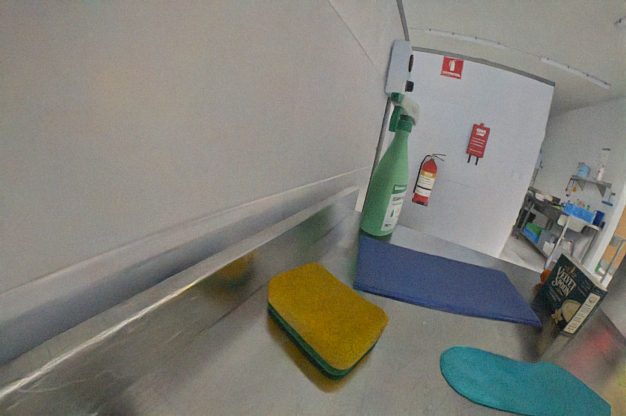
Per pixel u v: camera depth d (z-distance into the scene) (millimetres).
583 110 2349
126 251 141
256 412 114
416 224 2262
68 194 93
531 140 1532
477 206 1927
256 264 216
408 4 1999
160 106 136
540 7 1109
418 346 188
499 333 204
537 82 1359
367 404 131
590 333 184
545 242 2427
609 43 888
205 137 185
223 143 207
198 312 155
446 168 1989
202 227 214
